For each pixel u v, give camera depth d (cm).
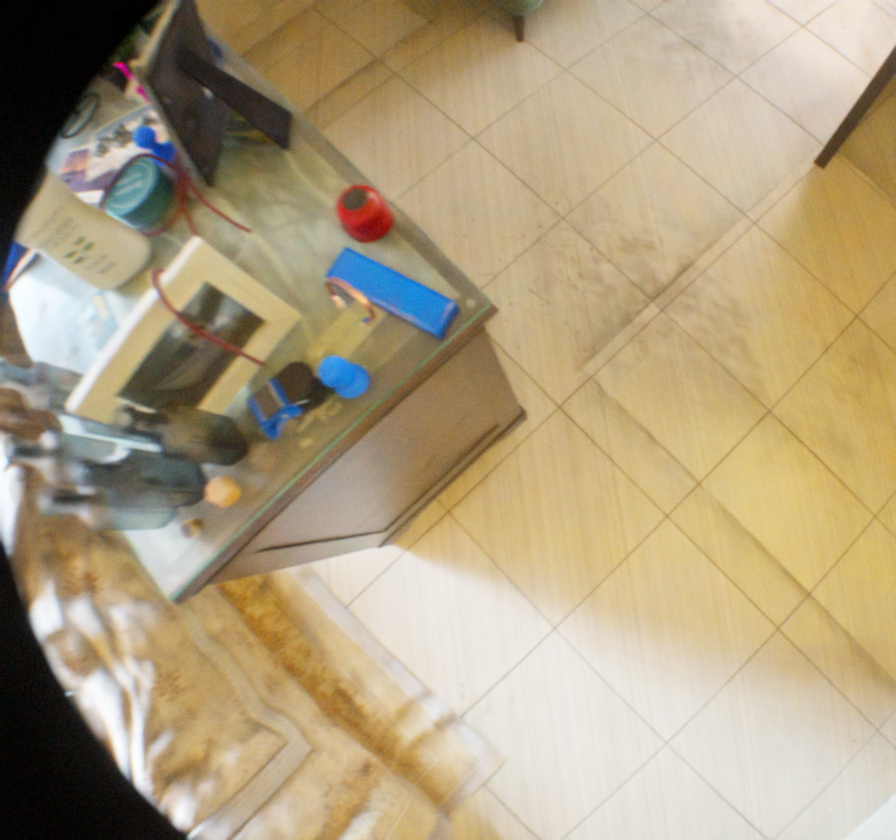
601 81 152.6
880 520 125.0
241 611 119.6
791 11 159.0
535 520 126.5
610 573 123.8
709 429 130.3
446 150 148.2
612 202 143.7
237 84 52.6
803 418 130.5
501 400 96.8
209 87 49.1
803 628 120.1
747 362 133.7
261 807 79.0
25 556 76.3
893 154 146.7
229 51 65.0
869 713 115.3
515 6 136.4
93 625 78.8
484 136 148.9
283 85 155.3
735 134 148.1
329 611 121.9
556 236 141.8
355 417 53.6
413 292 52.4
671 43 155.7
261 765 84.9
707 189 144.2
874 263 139.1
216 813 71.5
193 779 73.4
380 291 52.5
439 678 119.2
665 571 123.6
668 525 125.8
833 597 121.4
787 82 152.3
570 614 121.9
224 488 48.8
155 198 55.9
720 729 115.8
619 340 135.4
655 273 139.1
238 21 148.9
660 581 123.1
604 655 119.9
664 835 110.7
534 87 152.4
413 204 144.6
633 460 129.0
